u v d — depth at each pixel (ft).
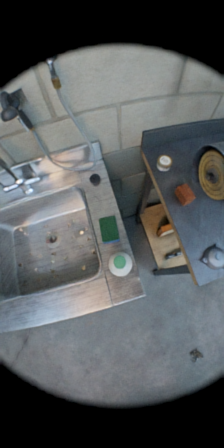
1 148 1.714
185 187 1.996
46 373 3.809
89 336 4.148
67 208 2.715
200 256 1.872
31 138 1.740
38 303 1.745
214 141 2.428
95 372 3.841
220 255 1.772
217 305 4.303
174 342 4.045
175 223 2.008
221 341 3.982
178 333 4.116
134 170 2.962
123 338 4.119
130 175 3.076
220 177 1.424
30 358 3.937
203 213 2.042
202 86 1.659
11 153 1.823
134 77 1.431
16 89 1.185
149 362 3.902
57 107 1.509
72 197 2.446
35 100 1.363
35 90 1.273
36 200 2.230
